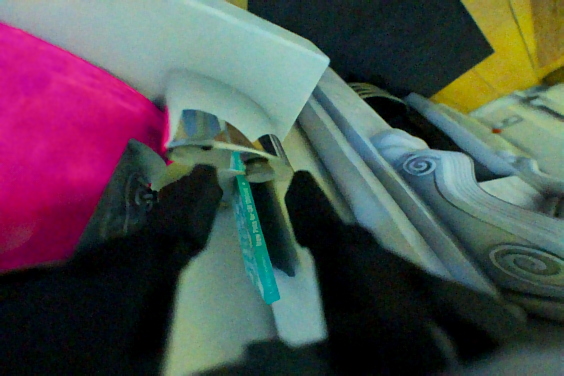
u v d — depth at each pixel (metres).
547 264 0.144
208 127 0.070
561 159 1.151
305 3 0.499
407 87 0.973
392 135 0.257
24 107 0.061
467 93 1.188
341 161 0.272
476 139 0.836
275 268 0.292
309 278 0.180
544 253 0.142
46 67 0.069
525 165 0.706
